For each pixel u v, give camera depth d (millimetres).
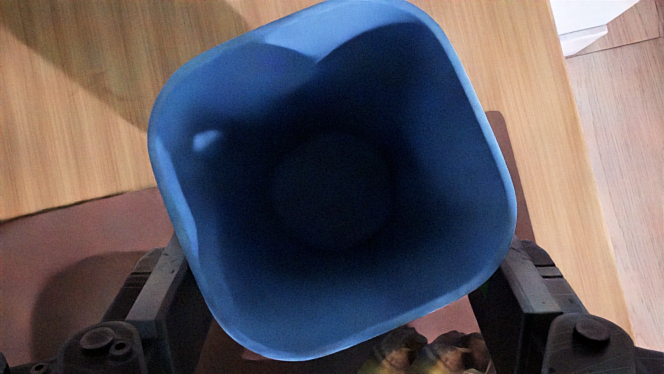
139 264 115
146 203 204
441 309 202
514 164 205
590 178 205
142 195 205
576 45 903
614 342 82
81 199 205
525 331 92
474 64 208
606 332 82
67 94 208
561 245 204
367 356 201
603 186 965
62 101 208
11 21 209
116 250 203
